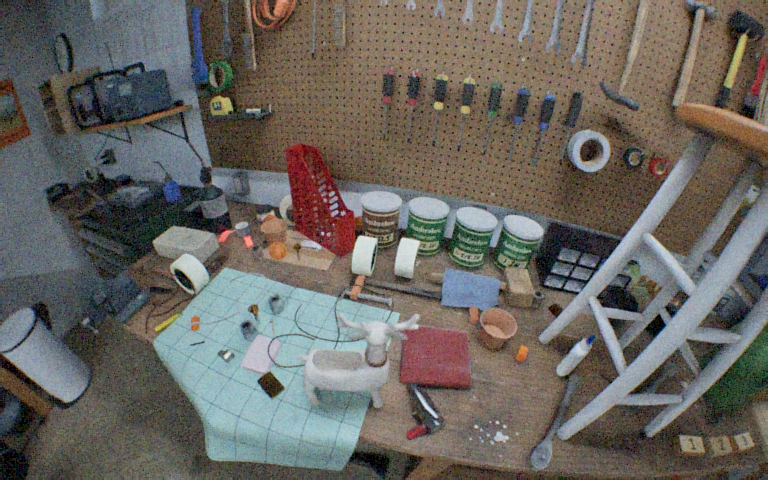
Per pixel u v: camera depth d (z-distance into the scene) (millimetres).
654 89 501
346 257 887
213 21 686
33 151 950
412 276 821
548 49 522
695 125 209
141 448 963
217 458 455
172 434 1067
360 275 792
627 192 700
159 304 658
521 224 807
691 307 245
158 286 718
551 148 711
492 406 514
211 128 963
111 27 737
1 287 864
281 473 1029
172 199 1072
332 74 748
